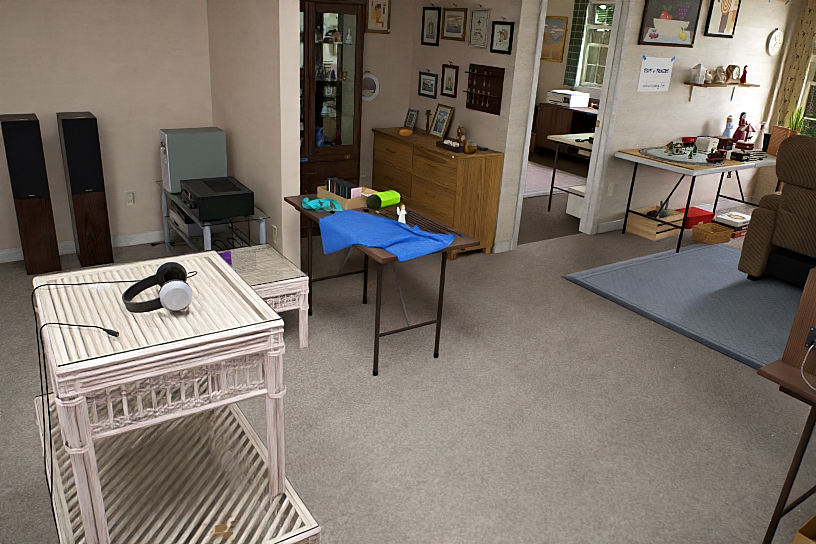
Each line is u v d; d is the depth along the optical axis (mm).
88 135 3962
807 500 2461
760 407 3081
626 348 3590
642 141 5531
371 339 3521
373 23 5139
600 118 5243
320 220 3211
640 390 3173
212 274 1829
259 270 3311
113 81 4244
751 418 2987
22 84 3957
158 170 4612
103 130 4314
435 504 2342
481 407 2956
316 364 3235
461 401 2994
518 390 3112
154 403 1466
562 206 6392
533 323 3827
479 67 4739
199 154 4154
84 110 4206
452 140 4835
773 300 4365
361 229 3096
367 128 5466
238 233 4256
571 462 2613
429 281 4352
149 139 4503
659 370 3374
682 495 2457
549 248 5148
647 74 5261
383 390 3045
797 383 1859
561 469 2568
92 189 4084
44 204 3970
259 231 3844
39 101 4042
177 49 4400
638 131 5453
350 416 2831
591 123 8502
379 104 5450
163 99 4463
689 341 3716
